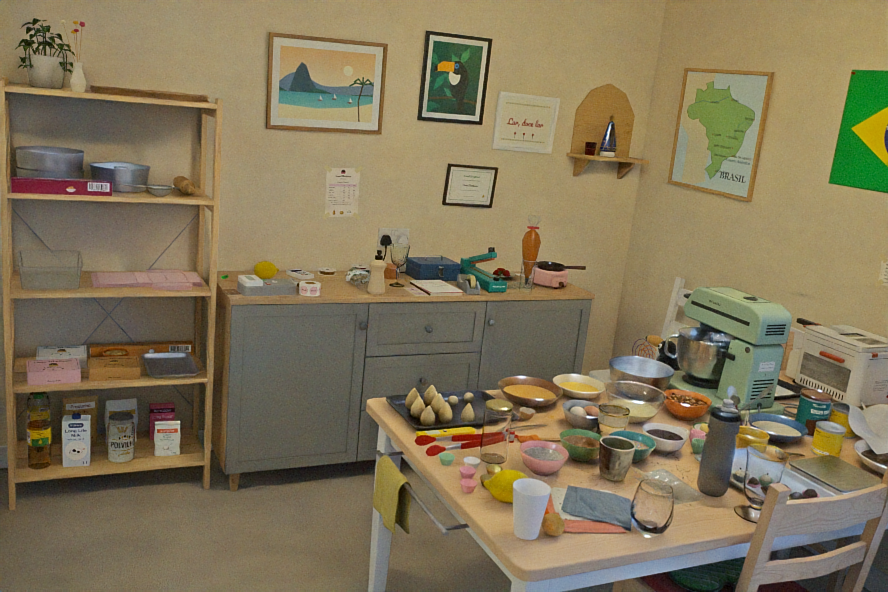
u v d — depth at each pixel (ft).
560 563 5.285
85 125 10.205
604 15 12.800
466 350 11.559
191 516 10.133
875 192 9.905
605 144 13.086
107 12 9.989
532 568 5.196
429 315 11.193
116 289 9.880
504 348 11.834
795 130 10.950
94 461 10.418
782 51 11.126
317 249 11.851
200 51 10.532
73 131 10.167
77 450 10.192
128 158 10.505
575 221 13.555
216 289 10.891
